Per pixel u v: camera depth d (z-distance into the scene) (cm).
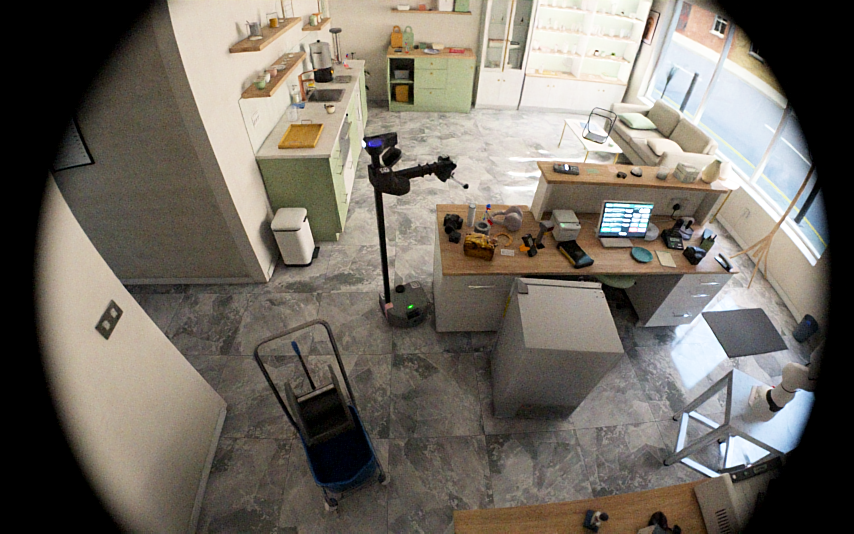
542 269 211.5
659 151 390.4
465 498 189.4
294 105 332.4
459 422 219.6
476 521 115.8
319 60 367.1
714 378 244.3
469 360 250.4
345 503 184.8
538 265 213.8
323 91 370.3
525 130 525.0
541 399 199.1
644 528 110.1
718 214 388.5
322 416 174.7
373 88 575.0
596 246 228.6
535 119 557.9
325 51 363.4
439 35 518.8
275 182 282.5
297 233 280.2
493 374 233.9
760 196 338.7
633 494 121.7
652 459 204.5
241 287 288.7
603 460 204.7
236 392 225.5
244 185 248.6
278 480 190.4
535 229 238.1
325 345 254.2
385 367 244.0
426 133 501.8
